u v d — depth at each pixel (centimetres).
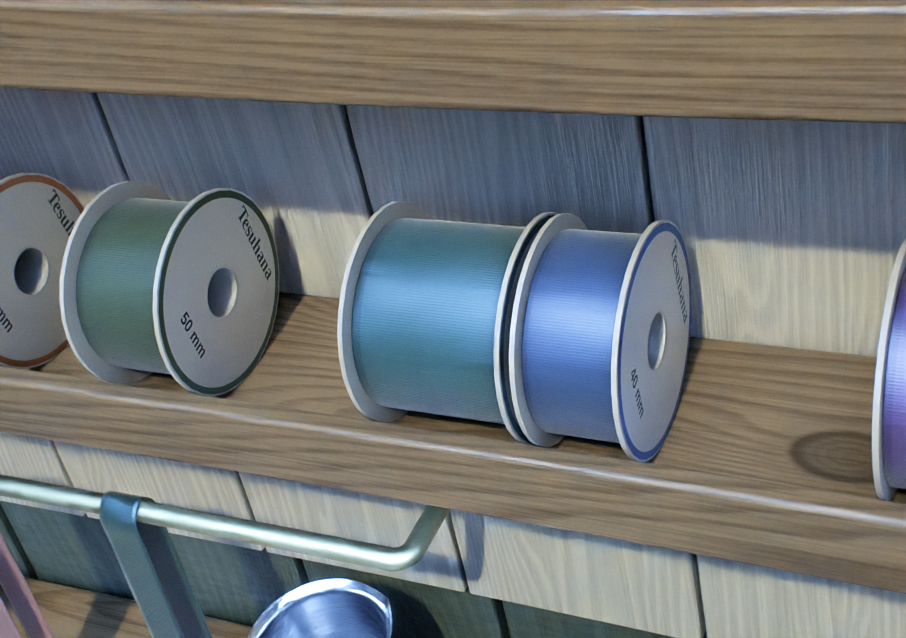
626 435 54.6
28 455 95.3
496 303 55.8
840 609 72.1
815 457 57.2
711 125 58.0
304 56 48.9
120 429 67.4
